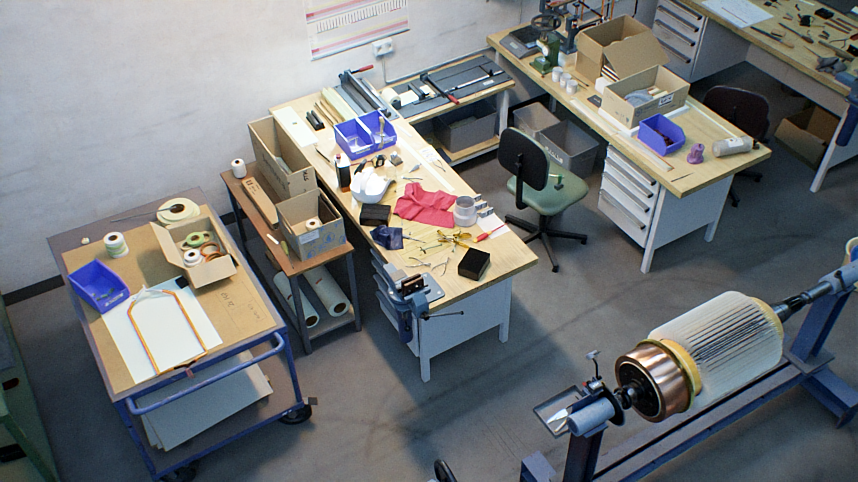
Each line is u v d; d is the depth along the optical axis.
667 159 4.769
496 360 4.806
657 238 5.089
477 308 4.513
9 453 4.041
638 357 3.454
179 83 4.804
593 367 4.765
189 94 4.881
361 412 4.564
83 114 4.625
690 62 6.325
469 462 4.338
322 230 4.316
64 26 4.285
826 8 5.903
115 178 4.976
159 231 4.044
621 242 5.492
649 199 4.894
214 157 5.249
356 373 4.752
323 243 4.382
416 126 6.022
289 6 4.868
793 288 5.187
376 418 4.535
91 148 4.776
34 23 4.205
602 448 4.392
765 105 5.117
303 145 4.900
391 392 4.655
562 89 5.285
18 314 5.108
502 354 4.837
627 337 4.920
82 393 4.689
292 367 4.052
